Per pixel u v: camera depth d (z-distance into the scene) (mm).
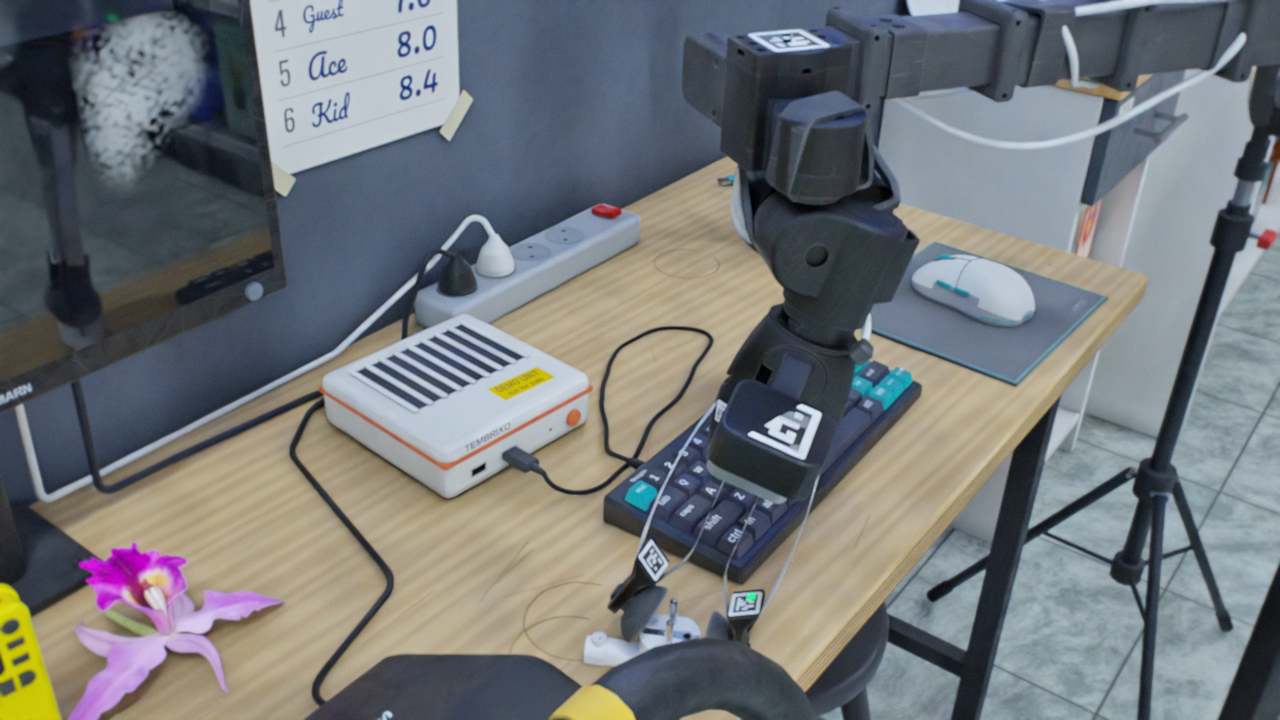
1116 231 2036
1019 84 686
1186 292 2164
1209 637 1838
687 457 880
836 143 549
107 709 694
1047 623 1855
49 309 673
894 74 648
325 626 759
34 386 682
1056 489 2156
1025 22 657
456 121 1076
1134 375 2287
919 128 1796
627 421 970
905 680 1742
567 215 1266
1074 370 1088
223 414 960
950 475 920
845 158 555
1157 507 1539
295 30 903
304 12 904
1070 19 670
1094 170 1663
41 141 637
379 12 963
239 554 815
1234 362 2571
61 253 667
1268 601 1078
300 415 963
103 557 808
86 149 659
